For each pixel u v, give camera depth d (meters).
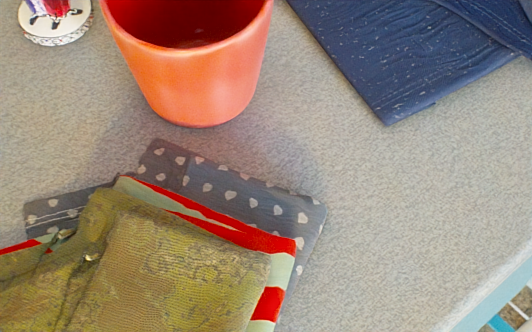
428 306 0.462
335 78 0.557
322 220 0.484
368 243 0.485
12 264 0.474
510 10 0.580
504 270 0.475
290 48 0.573
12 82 0.559
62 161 0.522
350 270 0.475
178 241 0.449
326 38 0.568
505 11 0.579
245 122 0.537
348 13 0.580
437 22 0.578
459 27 0.575
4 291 0.460
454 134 0.529
